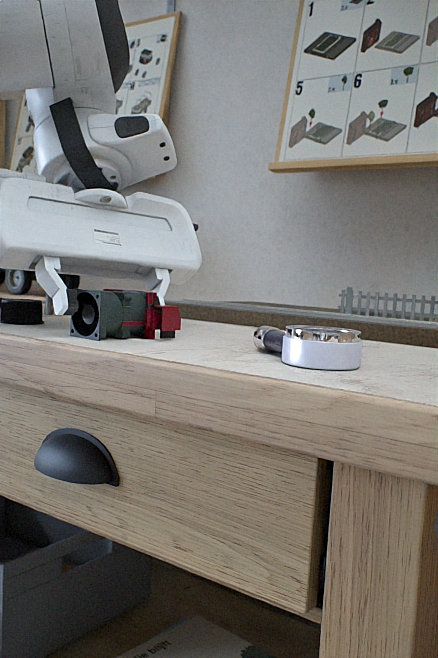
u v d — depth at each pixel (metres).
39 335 0.551
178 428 0.507
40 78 0.565
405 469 0.344
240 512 0.476
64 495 0.589
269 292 1.143
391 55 0.960
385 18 0.974
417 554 0.402
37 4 0.528
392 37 0.963
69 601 0.951
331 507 0.435
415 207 0.986
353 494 0.425
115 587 1.030
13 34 0.529
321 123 1.012
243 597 1.204
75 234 0.561
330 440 0.369
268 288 1.144
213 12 1.188
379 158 0.935
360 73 0.985
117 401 0.467
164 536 0.521
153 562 1.256
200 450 0.496
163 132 0.595
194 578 1.271
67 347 0.498
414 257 0.990
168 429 0.513
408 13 0.953
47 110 0.606
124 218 0.606
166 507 0.518
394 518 0.410
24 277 1.145
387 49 0.965
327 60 1.021
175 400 0.435
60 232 0.553
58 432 0.587
